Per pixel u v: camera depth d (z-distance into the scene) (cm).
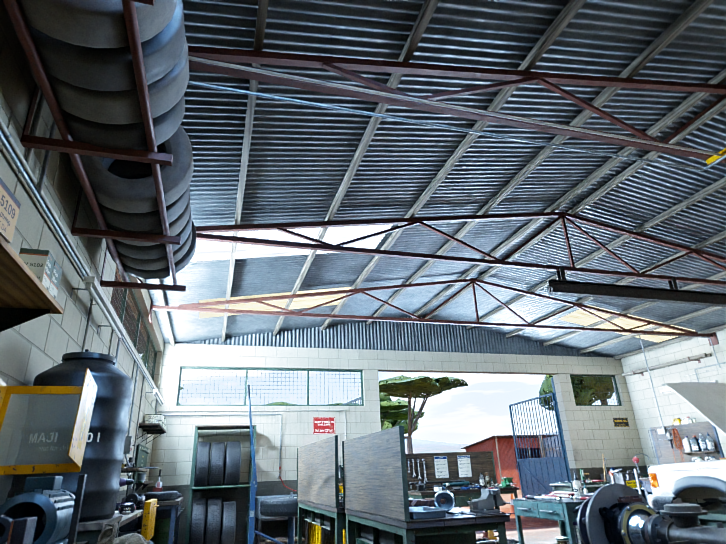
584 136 349.4
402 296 887.5
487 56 344.4
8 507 138.7
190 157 287.4
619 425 1079.7
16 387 152.1
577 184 575.0
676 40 366.9
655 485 548.3
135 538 168.5
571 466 1025.3
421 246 671.3
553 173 536.9
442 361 1016.3
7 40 198.3
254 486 631.0
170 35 192.7
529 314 971.8
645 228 636.7
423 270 742.9
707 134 489.0
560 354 1115.3
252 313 701.8
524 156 489.8
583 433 1047.3
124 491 566.0
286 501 603.8
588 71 382.4
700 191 566.9
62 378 233.4
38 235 245.1
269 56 291.5
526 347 1097.9
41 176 234.6
